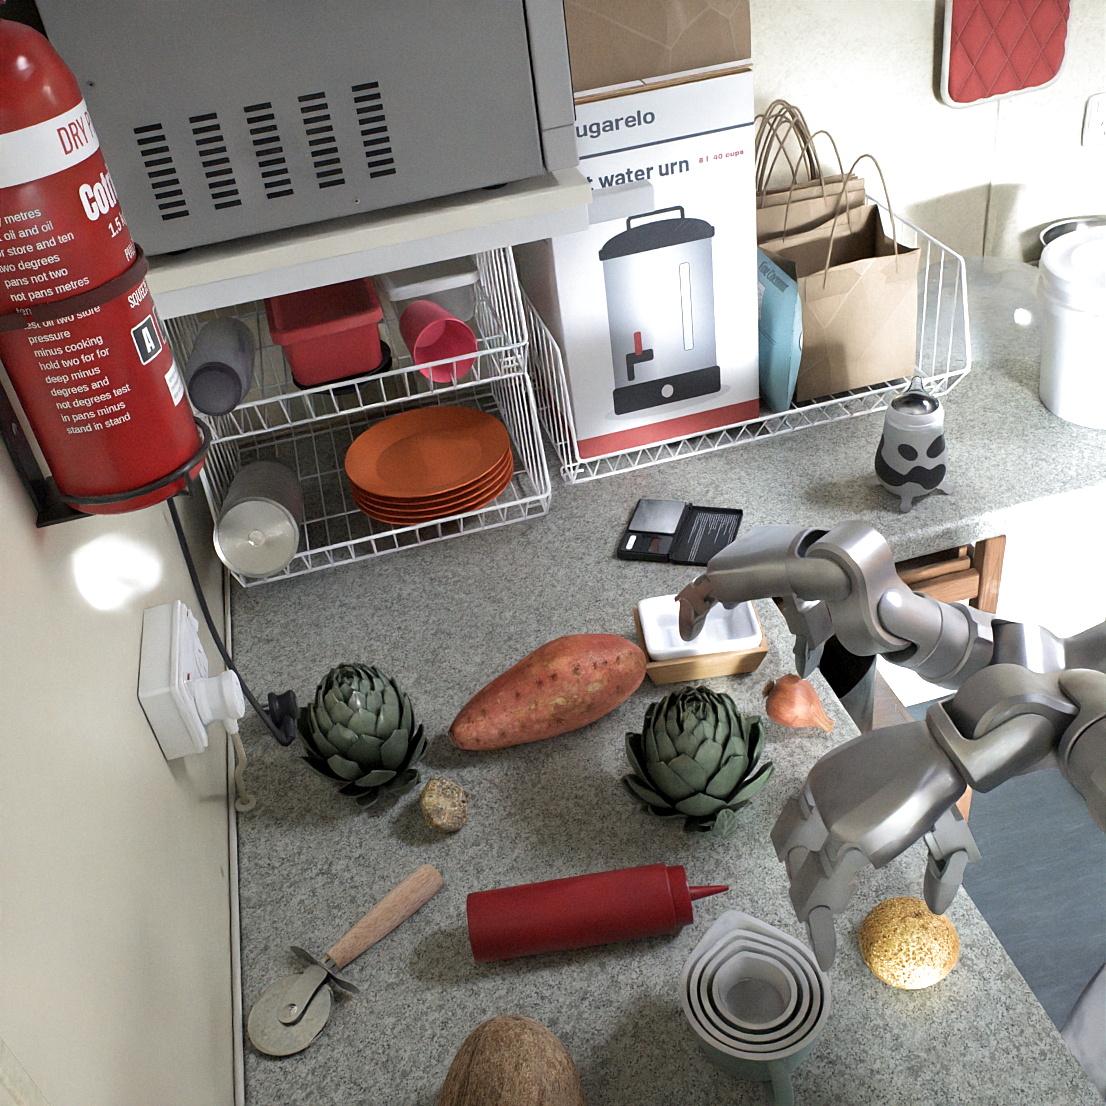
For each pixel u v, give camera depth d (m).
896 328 1.513
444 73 0.947
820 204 1.568
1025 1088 0.794
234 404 1.155
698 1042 0.805
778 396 1.484
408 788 1.054
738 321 1.430
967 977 0.866
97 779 0.722
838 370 1.527
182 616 0.941
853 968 0.884
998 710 0.666
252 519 1.208
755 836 0.996
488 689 1.094
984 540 1.479
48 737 0.651
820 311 1.468
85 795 0.691
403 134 0.966
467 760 1.111
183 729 0.891
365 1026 0.895
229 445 1.535
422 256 1.044
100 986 0.636
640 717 1.129
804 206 1.565
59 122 0.594
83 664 0.751
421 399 1.704
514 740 1.088
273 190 0.966
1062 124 1.705
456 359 1.207
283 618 1.326
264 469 1.336
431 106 0.959
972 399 1.523
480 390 1.712
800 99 1.589
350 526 1.462
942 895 0.733
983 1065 0.811
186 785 0.953
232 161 0.945
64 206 0.609
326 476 1.567
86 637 0.773
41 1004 0.550
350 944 0.934
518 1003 0.895
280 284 1.027
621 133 1.265
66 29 0.865
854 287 1.459
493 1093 0.734
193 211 0.960
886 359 1.537
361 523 1.464
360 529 1.454
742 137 1.300
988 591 1.521
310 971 0.926
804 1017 0.807
